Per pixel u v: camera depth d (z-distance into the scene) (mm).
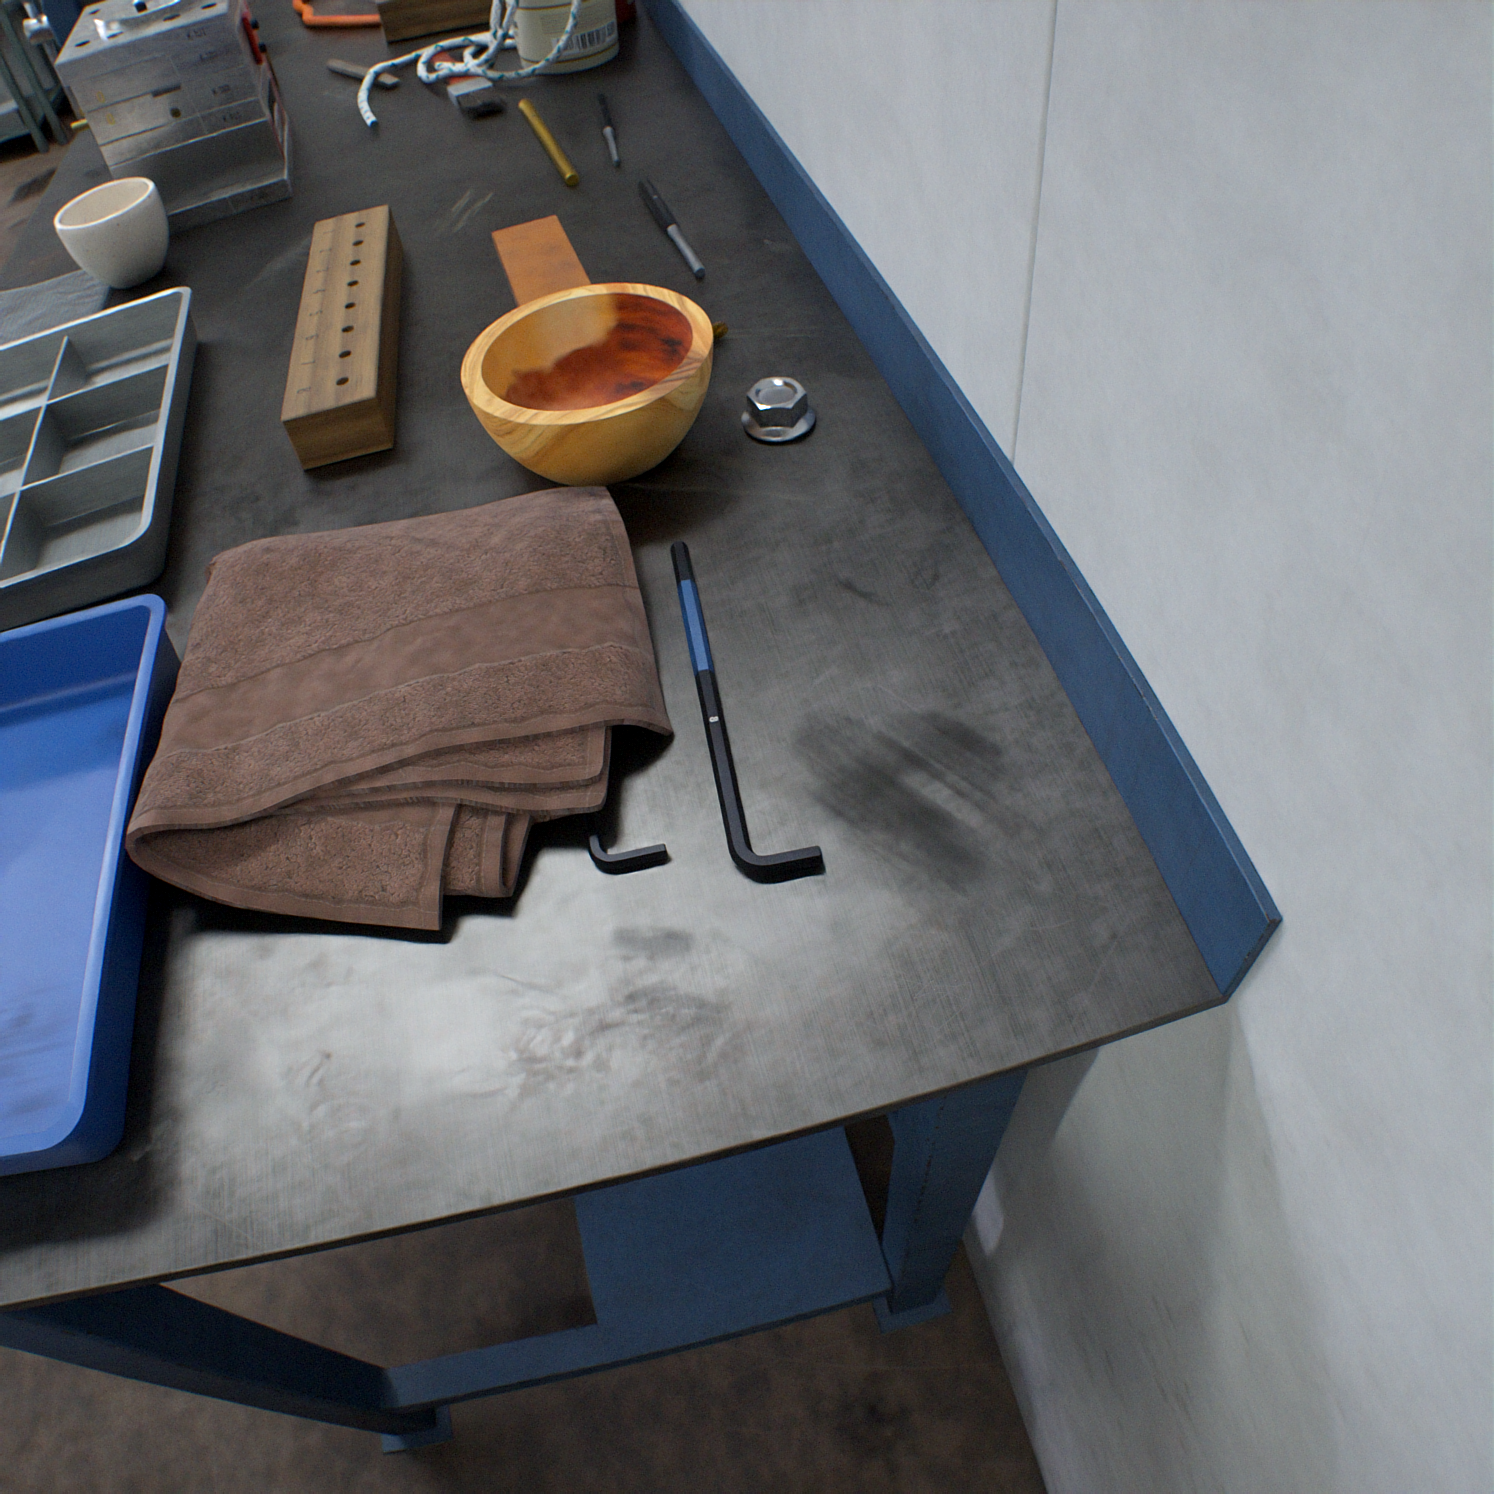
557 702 478
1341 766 304
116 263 799
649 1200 1041
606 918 447
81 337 736
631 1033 417
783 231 772
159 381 690
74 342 737
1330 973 333
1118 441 392
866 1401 1053
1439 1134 287
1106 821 455
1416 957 285
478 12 1148
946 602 535
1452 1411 298
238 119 853
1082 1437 794
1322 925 332
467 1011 427
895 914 438
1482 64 184
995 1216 946
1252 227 275
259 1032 426
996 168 422
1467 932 261
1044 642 507
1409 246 221
